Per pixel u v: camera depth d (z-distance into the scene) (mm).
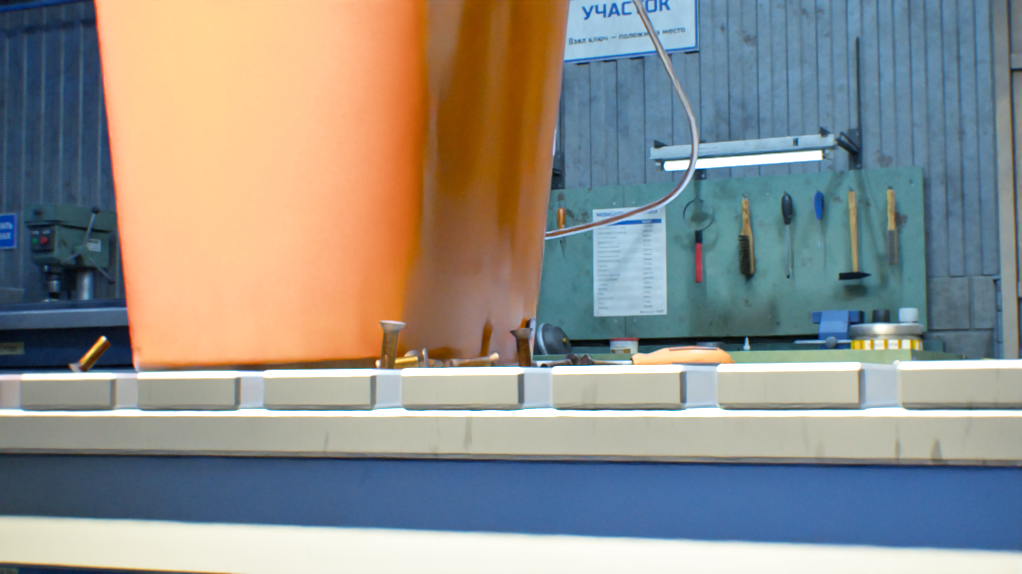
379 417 452
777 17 5768
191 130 642
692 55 5900
